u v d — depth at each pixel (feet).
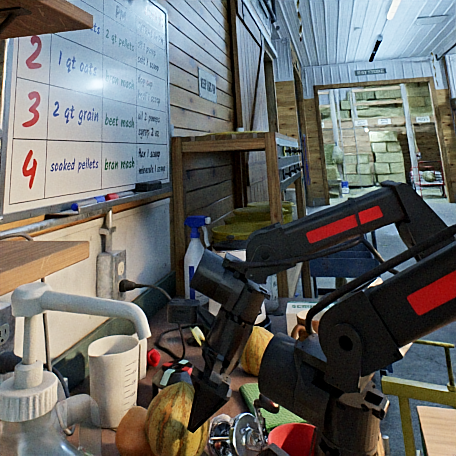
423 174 42.823
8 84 2.881
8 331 2.480
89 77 3.916
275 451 1.646
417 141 56.775
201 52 7.841
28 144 3.031
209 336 2.334
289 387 1.524
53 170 3.270
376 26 29.416
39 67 3.240
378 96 55.767
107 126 4.138
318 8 25.170
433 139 56.374
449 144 37.785
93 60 4.017
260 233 2.417
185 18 7.160
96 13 4.167
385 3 24.822
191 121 6.834
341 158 50.914
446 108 38.460
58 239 3.291
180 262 5.464
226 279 2.352
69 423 2.777
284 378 1.542
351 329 1.428
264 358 1.601
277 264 2.292
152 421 2.196
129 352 2.819
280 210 5.314
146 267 4.699
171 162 5.798
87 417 2.833
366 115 54.342
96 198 3.569
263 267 2.322
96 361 2.770
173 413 2.185
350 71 41.122
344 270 9.019
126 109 4.568
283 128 29.988
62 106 3.469
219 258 2.440
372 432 1.422
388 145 54.050
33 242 2.258
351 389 1.398
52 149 3.285
